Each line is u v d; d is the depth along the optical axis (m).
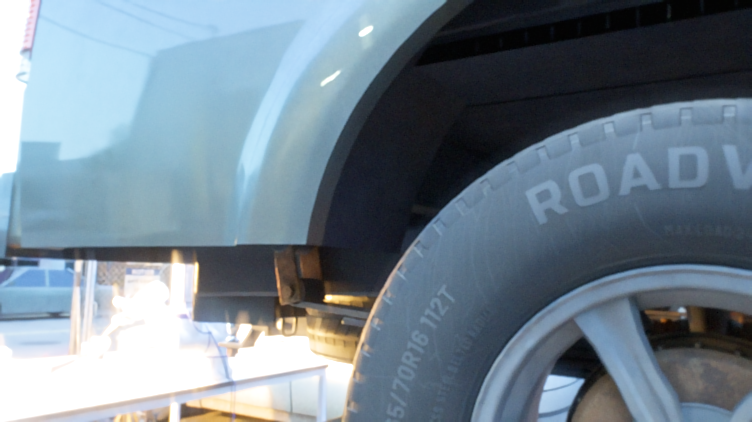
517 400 0.663
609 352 0.608
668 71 0.877
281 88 0.781
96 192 1.007
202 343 2.827
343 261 1.170
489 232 0.632
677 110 0.561
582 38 0.767
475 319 0.636
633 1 0.732
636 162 0.567
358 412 0.691
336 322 1.373
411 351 0.661
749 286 0.537
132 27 1.004
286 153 0.767
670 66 0.857
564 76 0.909
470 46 0.835
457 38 0.847
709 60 0.831
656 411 0.595
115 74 1.006
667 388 0.589
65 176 1.051
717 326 0.859
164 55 0.948
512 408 0.663
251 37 0.857
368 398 0.684
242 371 3.189
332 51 0.741
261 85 0.835
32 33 1.169
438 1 0.686
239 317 1.393
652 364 0.591
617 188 0.573
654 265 0.581
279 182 0.772
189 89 0.909
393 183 1.006
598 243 0.586
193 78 0.908
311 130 0.751
